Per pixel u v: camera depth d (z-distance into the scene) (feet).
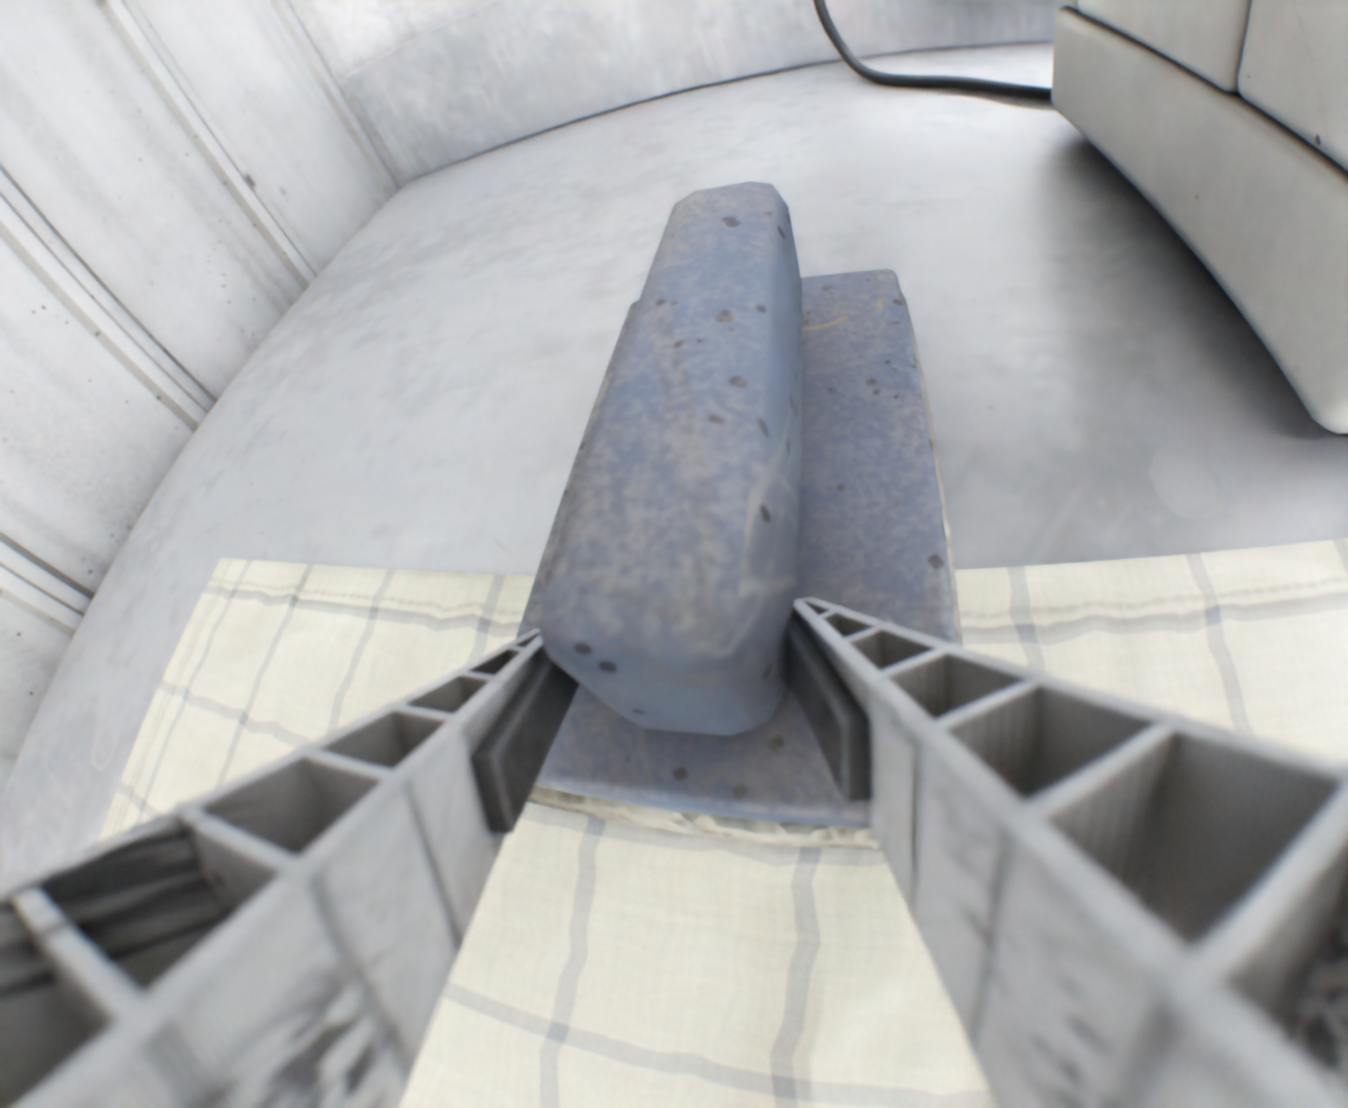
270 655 0.394
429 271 0.764
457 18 0.889
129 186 0.654
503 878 0.250
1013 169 0.505
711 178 0.668
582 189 0.774
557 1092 0.176
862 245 0.487
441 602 0.375
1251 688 0.186
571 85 0.994
